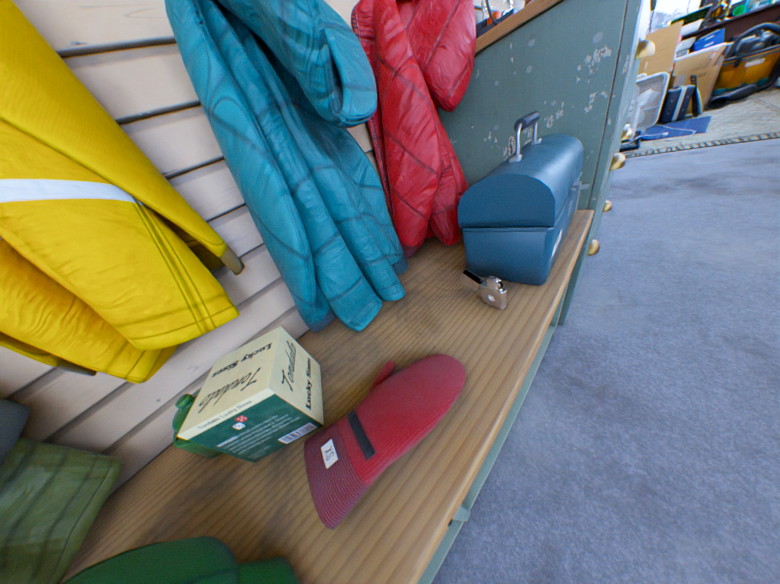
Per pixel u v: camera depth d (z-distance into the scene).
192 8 0.172
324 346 0.379
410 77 0.335
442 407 0.199
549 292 0.288
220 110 0.206
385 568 0.140
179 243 0.209
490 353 0.250
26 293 0.151
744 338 0.457
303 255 0.278
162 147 0.241
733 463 0.328
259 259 0.356
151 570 0.123
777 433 0.329
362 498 0.180
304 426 0.239
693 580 0.262
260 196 0.246
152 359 0.224
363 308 0.386
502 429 0.478
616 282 0.737
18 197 0.120
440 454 0.187
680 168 1.188
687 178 1.078
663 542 0.300
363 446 0.180
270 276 0.371
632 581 0.285
